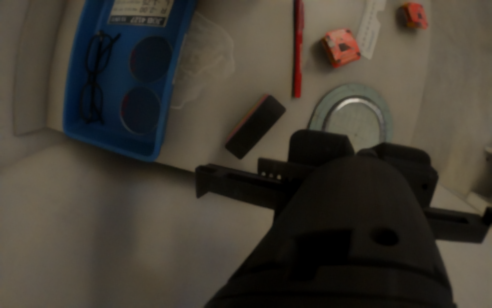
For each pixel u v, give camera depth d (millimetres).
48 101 266
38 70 219
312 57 246
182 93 264
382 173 55
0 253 87
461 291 151
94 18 214
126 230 214
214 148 284
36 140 270
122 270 159
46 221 163
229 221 294
